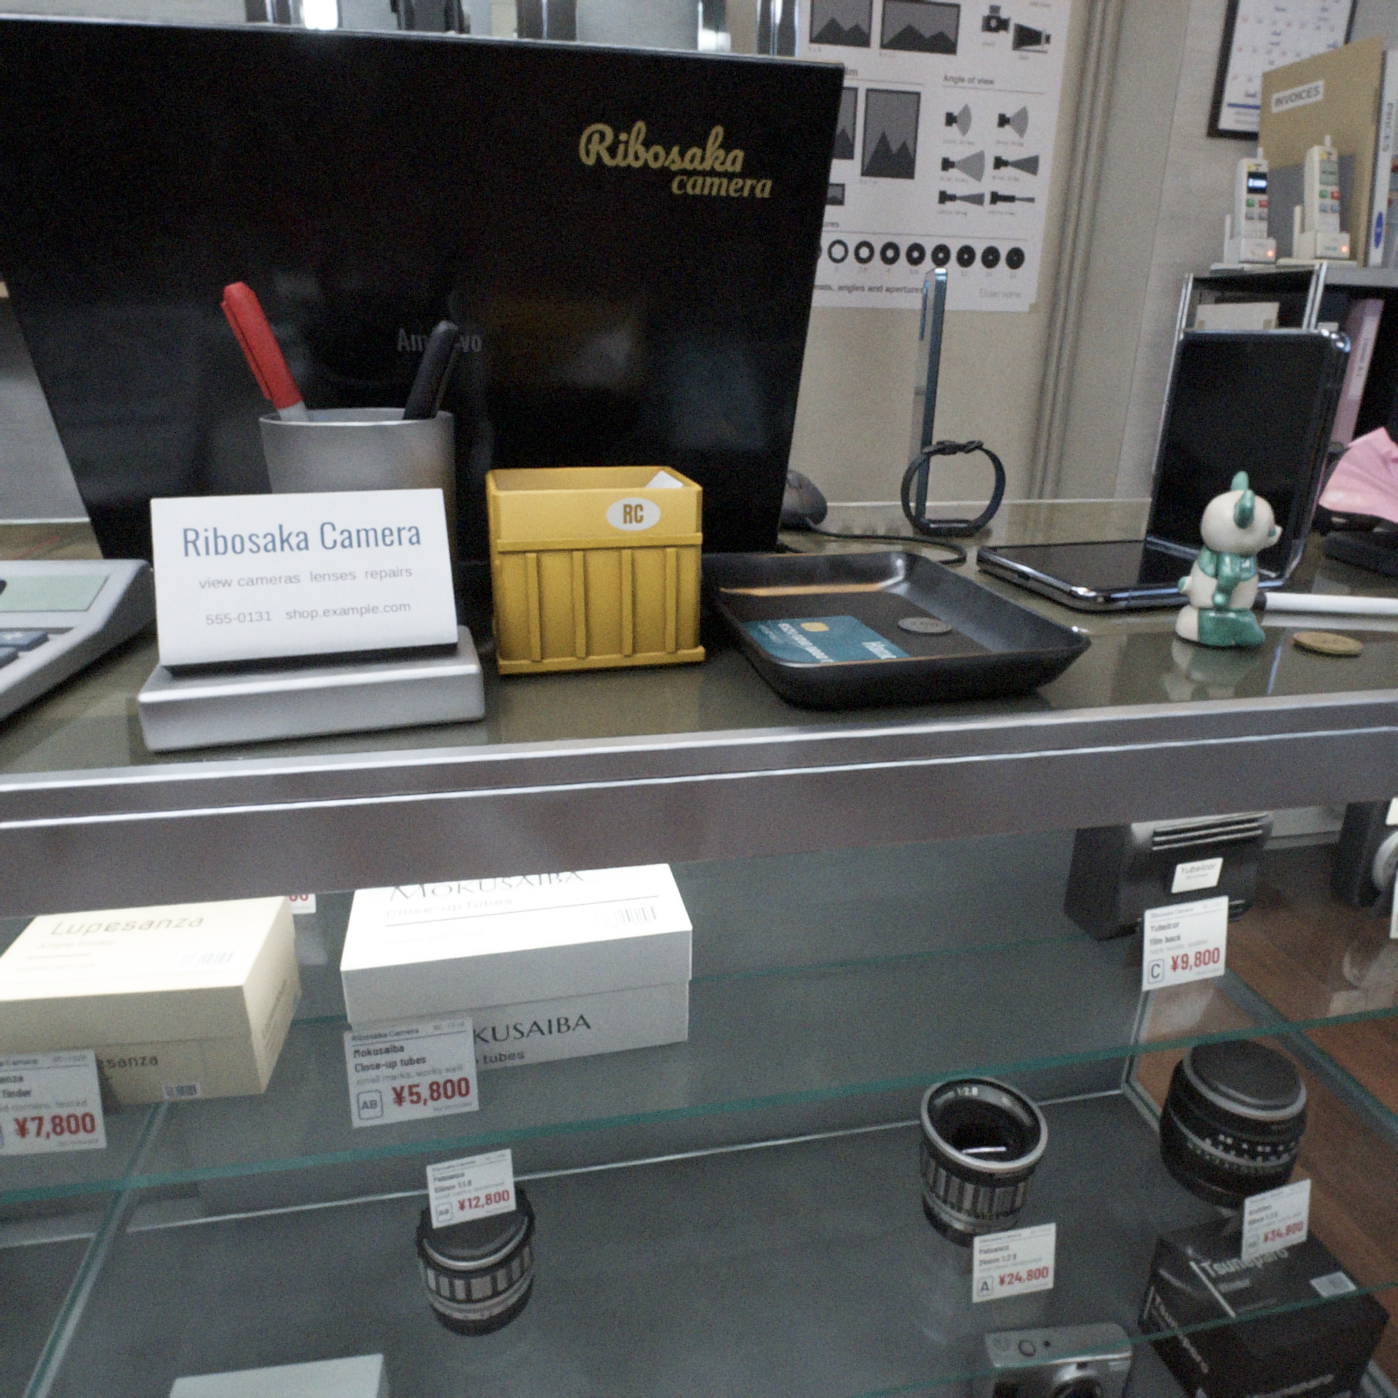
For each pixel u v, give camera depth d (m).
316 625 0.309
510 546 0.343
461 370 0.412
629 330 0.414
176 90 0.331
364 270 0.380
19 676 0.318
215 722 0.294
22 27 0.312
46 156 0.336
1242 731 0.347
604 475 0.402
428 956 0.391
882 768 0.324
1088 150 1.822
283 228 0.365
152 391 0.394
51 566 0.396
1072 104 1.824
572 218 0.381
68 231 0.352
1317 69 1.479
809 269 0.410
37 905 0.284
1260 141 1.620
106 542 0.433
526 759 0.298
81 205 0.348
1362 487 0.542
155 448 0.410
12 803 0.272
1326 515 0.635
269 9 0.974
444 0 1.134
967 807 0.336
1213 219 1.693
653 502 0.352
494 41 0.339
